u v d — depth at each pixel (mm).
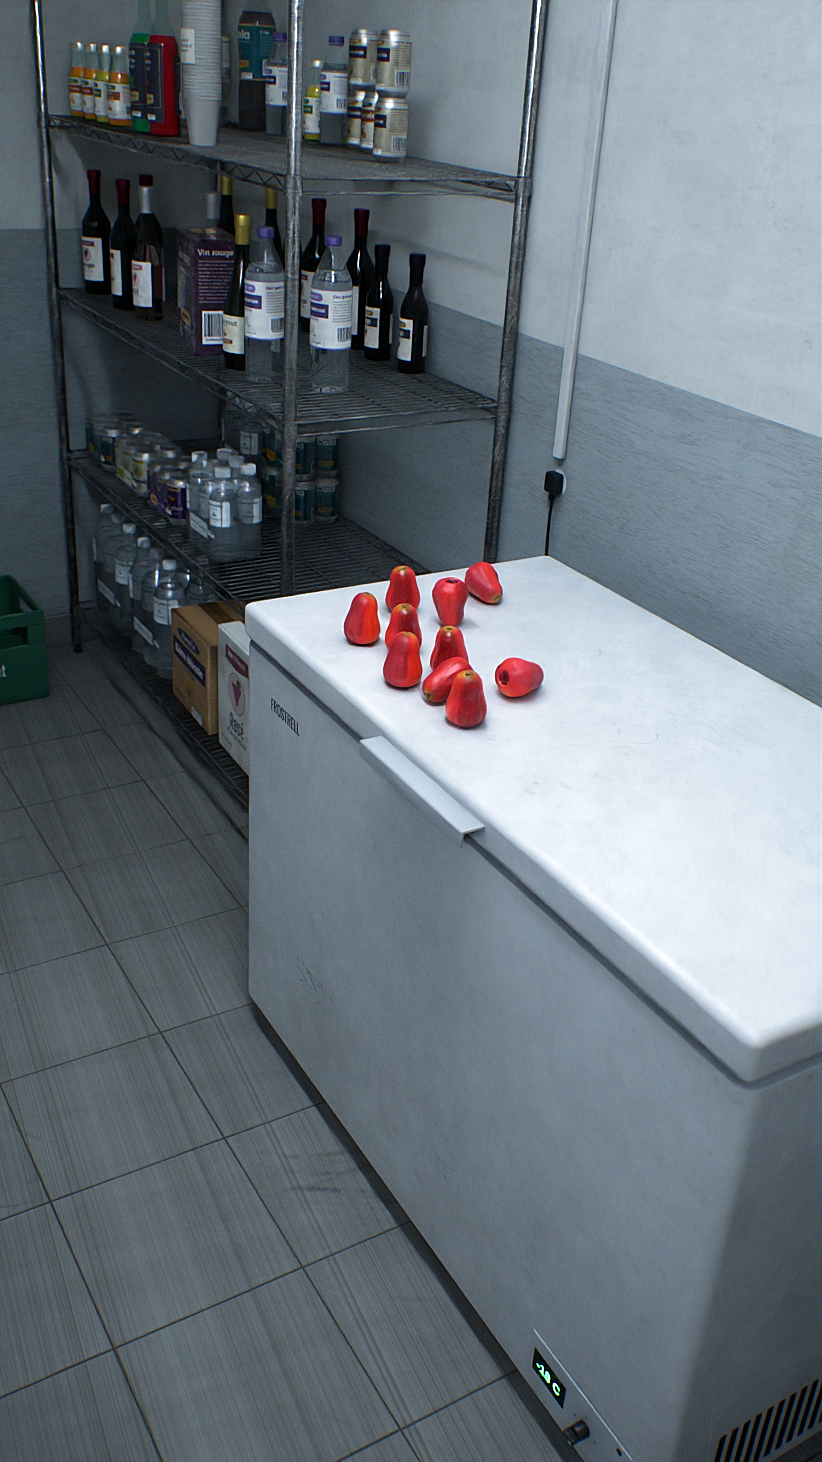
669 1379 1506
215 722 3192
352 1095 2160
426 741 1757
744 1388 1584
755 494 2104
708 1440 1596
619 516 2408
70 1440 1758
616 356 2330
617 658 2036
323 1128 2287
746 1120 1314
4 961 2642
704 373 2151
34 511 3777
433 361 2851
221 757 3435
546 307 2476
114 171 3491
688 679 1982
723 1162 1345
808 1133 1387
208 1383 1843
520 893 1581
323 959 2157
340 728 1931
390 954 1931
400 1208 2140
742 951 1381
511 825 1581
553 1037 1579
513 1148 1718
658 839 1570
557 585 2300
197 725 3585
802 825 1618
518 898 1588
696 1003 1321
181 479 3137
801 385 1979
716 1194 1366
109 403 3754
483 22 2476
